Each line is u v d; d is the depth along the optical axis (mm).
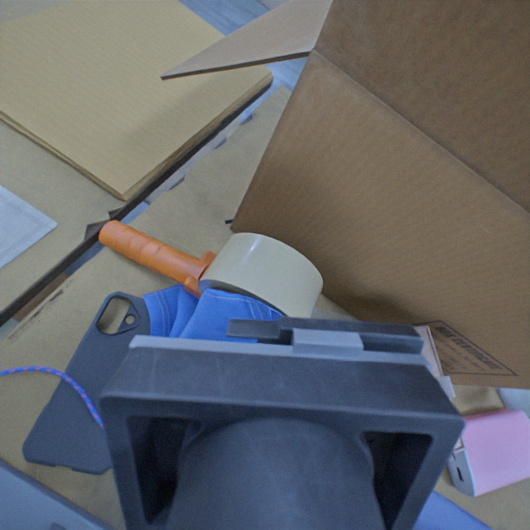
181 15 486
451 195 182
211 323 202
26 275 274
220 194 389
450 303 261
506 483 328
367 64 147
